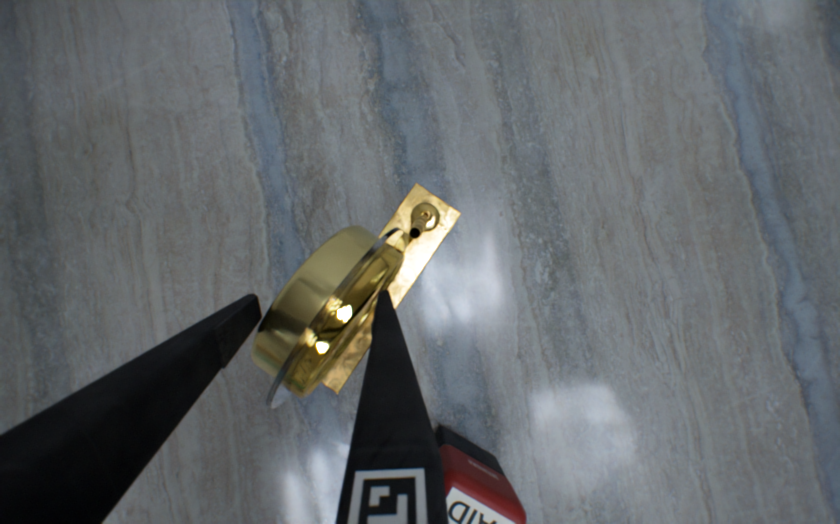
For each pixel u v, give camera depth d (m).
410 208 0.285
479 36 0.300
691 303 0.292
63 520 0.067
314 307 0.142
